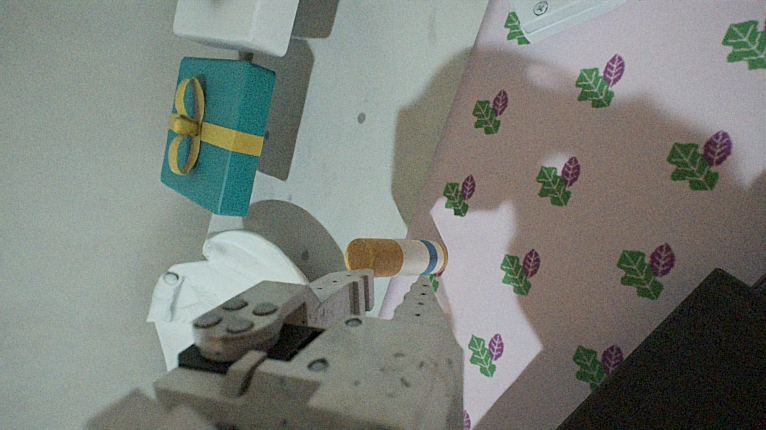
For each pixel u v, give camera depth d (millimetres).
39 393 405
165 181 334
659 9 181
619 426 143
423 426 73
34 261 359
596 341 190
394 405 74
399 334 100
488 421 222
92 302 407
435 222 251
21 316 369
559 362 200
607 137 192
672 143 175
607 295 188
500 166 226
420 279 164
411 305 135
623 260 185
